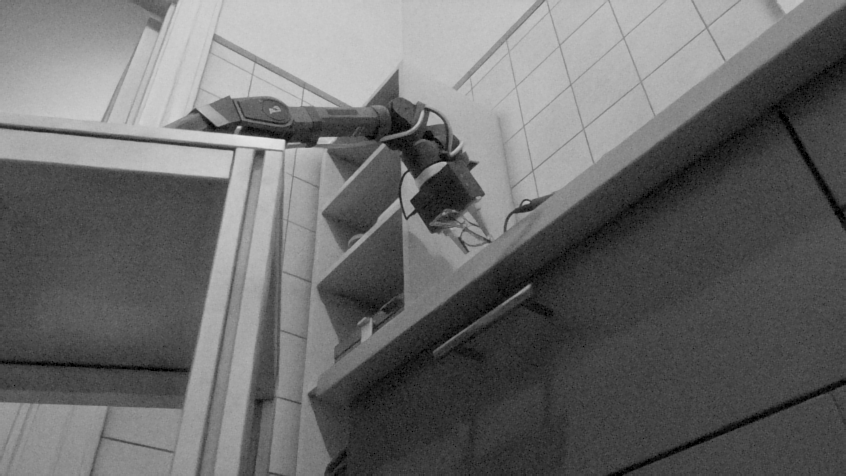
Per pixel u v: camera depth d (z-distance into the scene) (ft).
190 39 5.733
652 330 1.713
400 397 2.517
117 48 9.553
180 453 1.337
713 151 1.796
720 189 1.709
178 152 1.866
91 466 3.449
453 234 3.830
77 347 2.689
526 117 5.360
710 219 1.699
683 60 4.188
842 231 1.419
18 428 3.507
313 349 4.608
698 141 1.766
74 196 2.037
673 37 4.339
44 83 9.959
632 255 1.862
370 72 7.319
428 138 3.990
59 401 2.766
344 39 7.361
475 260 2.237
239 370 1.472
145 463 3.684
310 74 6.616
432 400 2.350
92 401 2.777
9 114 1.842
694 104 1.717
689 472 1.491
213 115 3.093
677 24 4.355
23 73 9.813
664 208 1.833
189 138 1.899
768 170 1.618
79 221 2.123
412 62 7.673
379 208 5.380
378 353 2.534
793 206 1.530
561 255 2.117
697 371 1.568
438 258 4.138
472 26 6.775
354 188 5.195
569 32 5.325
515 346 2.108
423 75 5.289
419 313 2.392
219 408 1.434
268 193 1.816
